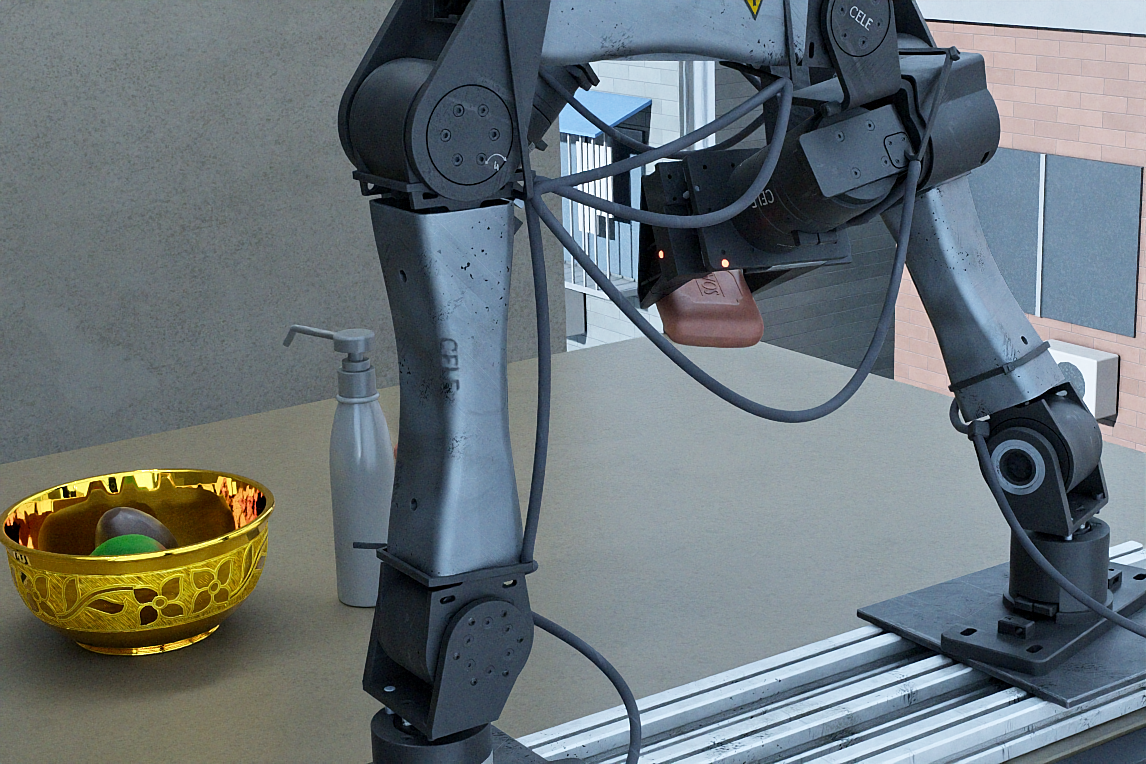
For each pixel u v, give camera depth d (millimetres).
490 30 930
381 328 2441
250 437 1909
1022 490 1263
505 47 936
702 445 1837
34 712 1305
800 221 1125
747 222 1156
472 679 1002
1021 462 1269
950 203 1275
